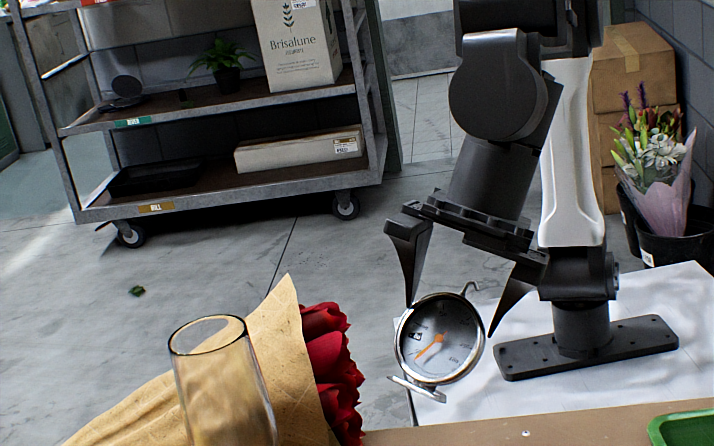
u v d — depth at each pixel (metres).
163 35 4.171
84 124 3.815
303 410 0.678
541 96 0.575
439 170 4.235
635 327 1.026
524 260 0.611
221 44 3.835
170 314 3.261
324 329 0.736
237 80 3.876
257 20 3.647
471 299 2.968
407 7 5.915
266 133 4.312
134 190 3.950
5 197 5.092
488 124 0.567
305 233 3.778
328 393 0.713
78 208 3.844
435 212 0.630
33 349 3.186
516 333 1.079
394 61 6.055
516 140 0.641
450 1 5.879
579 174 0.899
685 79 3.219
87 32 4.194
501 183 0.633
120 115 3.860
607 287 0.959
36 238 4.323
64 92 6.309
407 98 5.622
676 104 3.230
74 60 3.963
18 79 5.829
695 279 1.126
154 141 4.372
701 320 1.034
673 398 0.906
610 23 4.000
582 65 0.863
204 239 3.918
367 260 3.408
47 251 4.123
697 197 3.267
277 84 3.740
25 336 3.300
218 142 4.348
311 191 3.731
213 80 4.158
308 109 4.251
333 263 3.437
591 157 3.567
